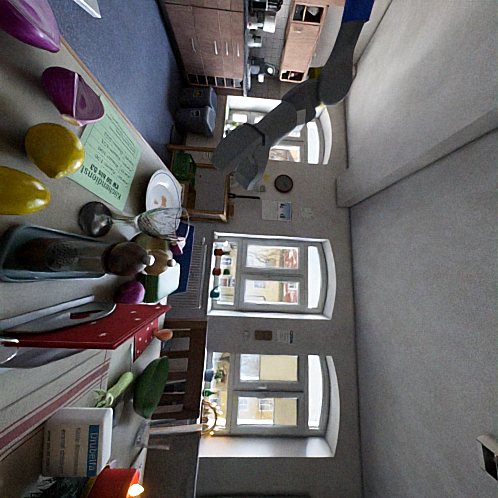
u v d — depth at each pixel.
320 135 2.877
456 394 1.126
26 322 0.246
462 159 1.170
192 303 1.982
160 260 0.330
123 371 0.469
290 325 2.123
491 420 0.966
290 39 2.009
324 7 1.751
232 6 1.625
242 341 2.062
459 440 1.097
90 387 0.364
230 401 2.148
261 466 1.862
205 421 2.033
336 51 0.309
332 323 2.155
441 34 1.353
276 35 2.214
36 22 0.210
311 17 1.876
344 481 1.881
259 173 0.400
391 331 1.638
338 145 2.598
